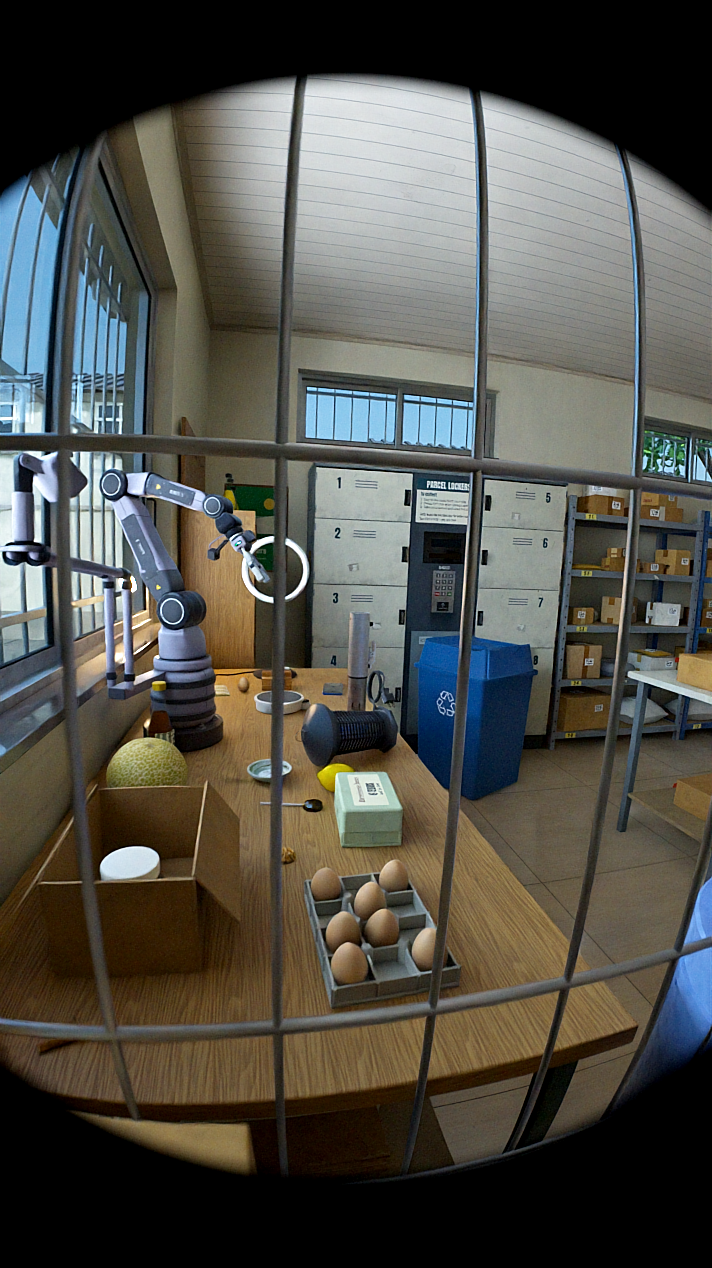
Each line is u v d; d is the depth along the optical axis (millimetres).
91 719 1043
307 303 2790
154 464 1937
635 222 214
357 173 1705
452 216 1944
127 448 191
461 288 2547
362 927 580
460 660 231
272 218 2002
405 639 3103
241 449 199
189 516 2121
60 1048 394
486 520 3085
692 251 1907
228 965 533
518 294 2557
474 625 3172
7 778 663
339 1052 427
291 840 810
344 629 3024
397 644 3097
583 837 2249
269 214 1973
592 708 3465
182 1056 409
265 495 3270
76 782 206
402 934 591
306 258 2323
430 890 688
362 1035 447
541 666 3299
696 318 2531
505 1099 1004
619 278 2272
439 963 252
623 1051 1105
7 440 181
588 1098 971
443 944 251
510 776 2799
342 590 2988
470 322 2937
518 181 1674
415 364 3325
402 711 3168
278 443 202
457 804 239
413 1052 428
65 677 199
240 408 3171
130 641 994
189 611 1167
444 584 3091
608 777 254
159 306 1849
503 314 2801
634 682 3460
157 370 1886
